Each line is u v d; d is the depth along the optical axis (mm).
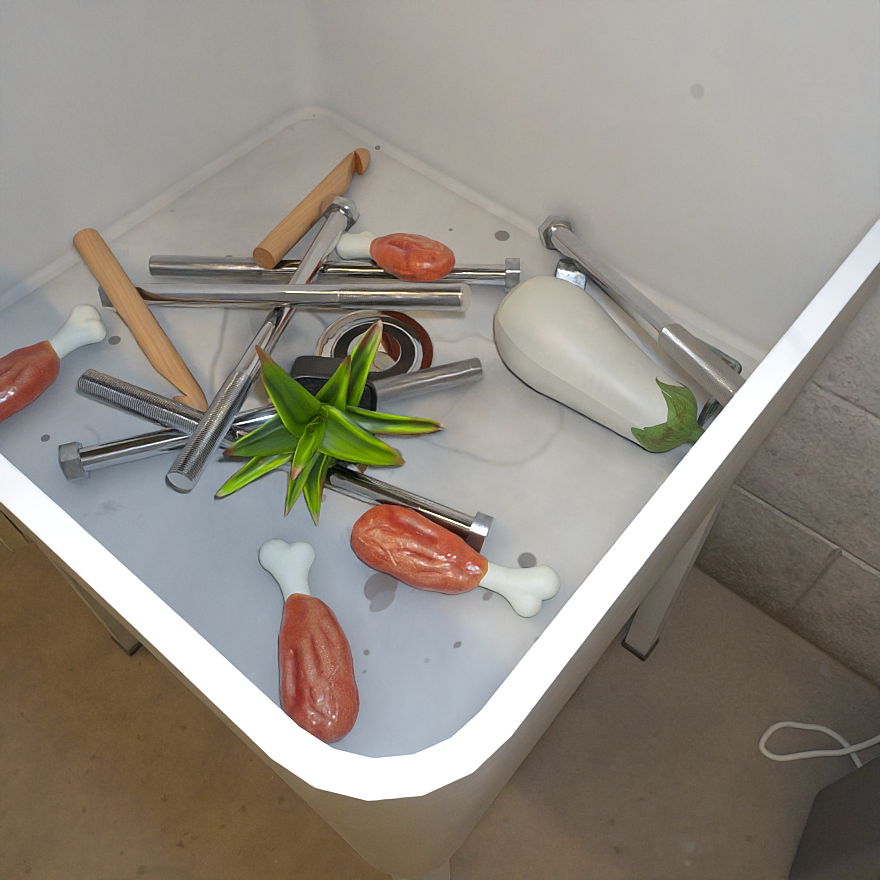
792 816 972
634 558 199
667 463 583
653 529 203
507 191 709
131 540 546
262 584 529
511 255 697
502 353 593
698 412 608
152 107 677
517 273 654
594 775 993
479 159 707
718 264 616
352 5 697
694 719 1031
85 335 619
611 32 561
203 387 616
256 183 743
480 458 584
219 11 681
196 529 551
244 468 519
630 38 555
